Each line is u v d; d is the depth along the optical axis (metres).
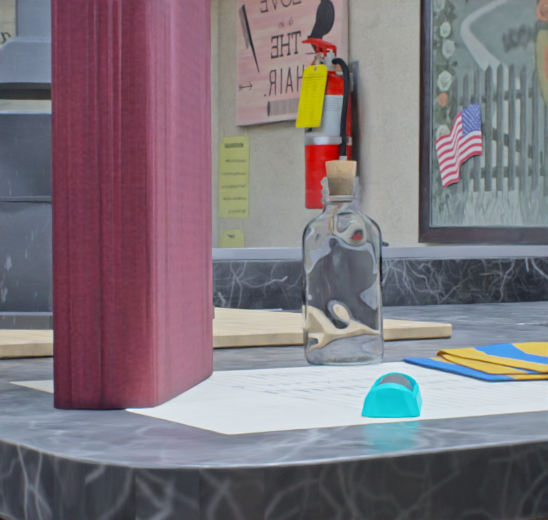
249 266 1.349
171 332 0.577
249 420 0.507
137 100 0.545
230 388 0.621
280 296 1.366
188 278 0.615
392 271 1.431
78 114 0.545
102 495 0.417
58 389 0.547
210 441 0.456
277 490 0.410
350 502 0.420
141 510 0.411
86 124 0.544
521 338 0.937
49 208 0.945
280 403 0.561
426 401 0.564
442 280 1.463
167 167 0.571
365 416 0.517
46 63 0.999
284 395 0.591
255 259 1.417
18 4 1.009
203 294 0.654
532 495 0.455
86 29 0.544
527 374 0.651
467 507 0.442
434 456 0.436
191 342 0.622
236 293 1.342
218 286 1.333
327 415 0.520
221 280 1.334
